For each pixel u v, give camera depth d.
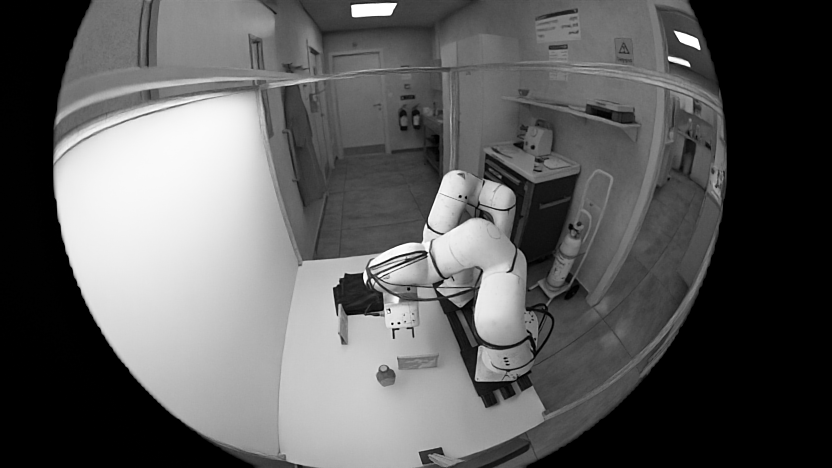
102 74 0.061
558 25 1.279
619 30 0.763
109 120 0.142
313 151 1.984
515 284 0.289
